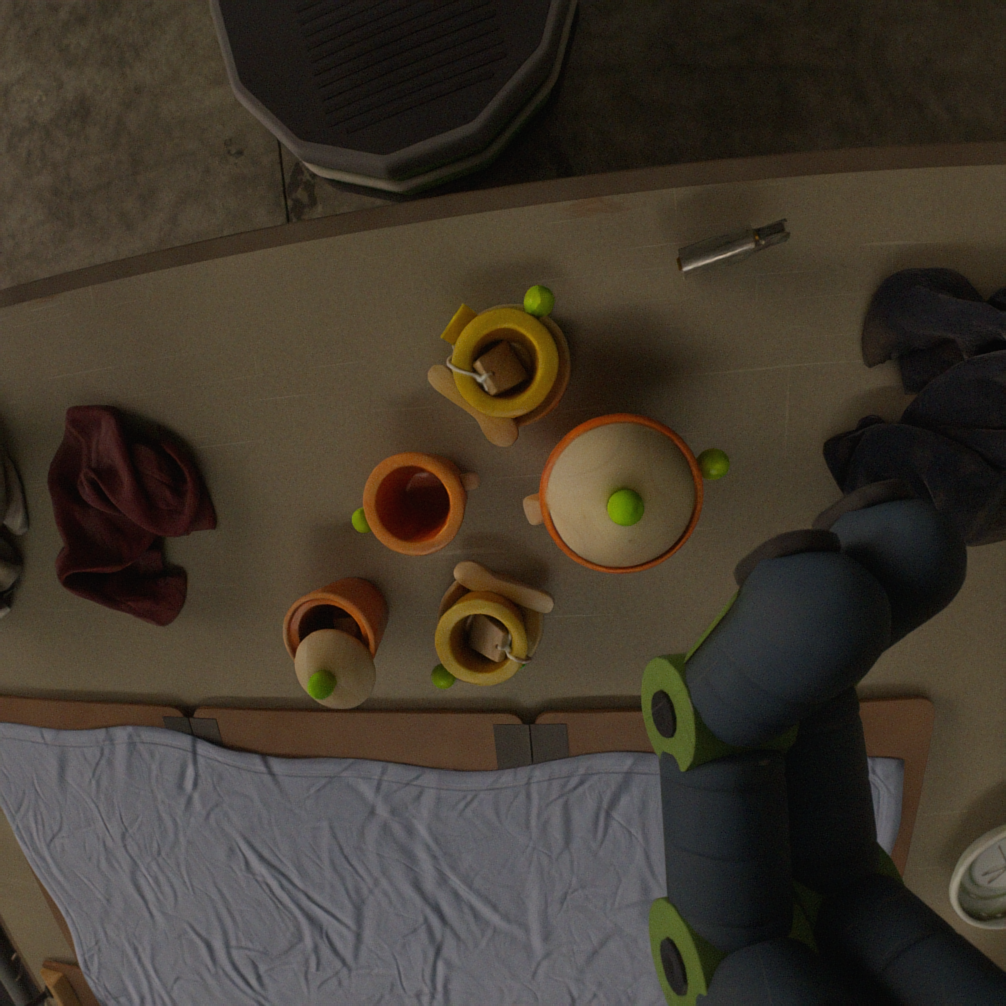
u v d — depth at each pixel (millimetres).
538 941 376
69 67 1091
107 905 440
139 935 444
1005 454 240
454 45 768
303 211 1106
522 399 260
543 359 255
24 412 341
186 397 322
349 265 291
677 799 62
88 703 381
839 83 921
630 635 320
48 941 488
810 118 943
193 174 1116
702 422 286
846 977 56
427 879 375
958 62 880
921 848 329
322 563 335
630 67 964
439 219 279
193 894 416
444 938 388
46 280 317
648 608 314
